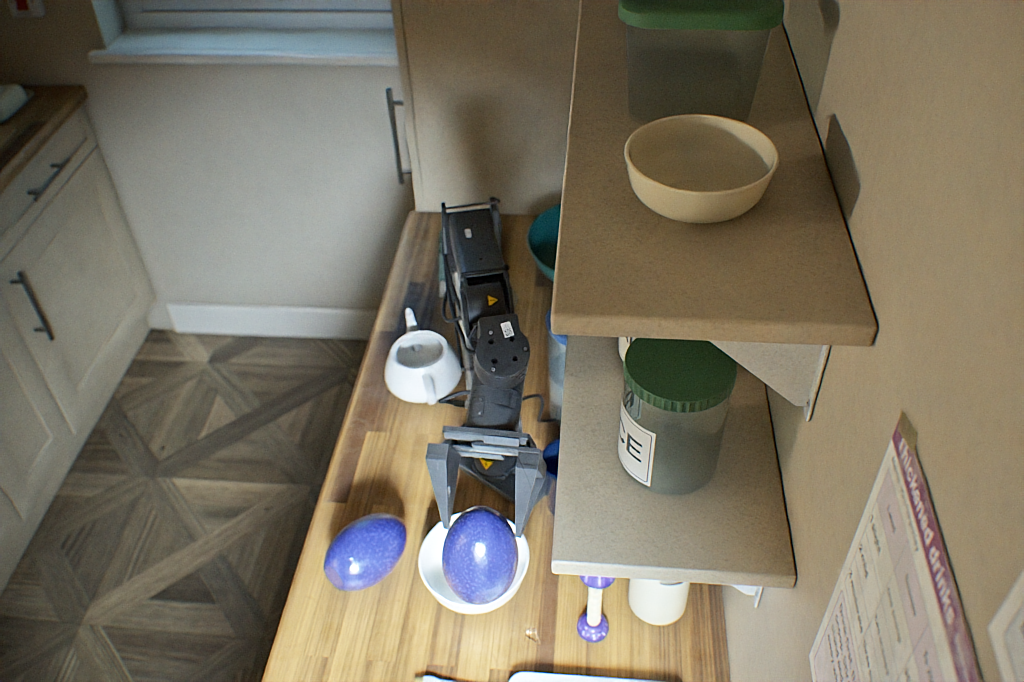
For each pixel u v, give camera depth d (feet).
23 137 7.337
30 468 7.603
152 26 8.040
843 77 2.351
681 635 3.892
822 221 2.271
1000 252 1.391
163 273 9.451
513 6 5.315
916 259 1.765
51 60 7.876
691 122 2.379
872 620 1.921
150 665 7.018
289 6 7.818
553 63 5.530
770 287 2.084
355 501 4.477
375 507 4.445
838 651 2.166
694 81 2.853
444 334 5.380
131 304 9.164
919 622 1.647
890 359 1.899
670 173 2.396
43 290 7.697
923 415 1.696
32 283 7.537
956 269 1.565
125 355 9.492
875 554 1.923
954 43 1.597
